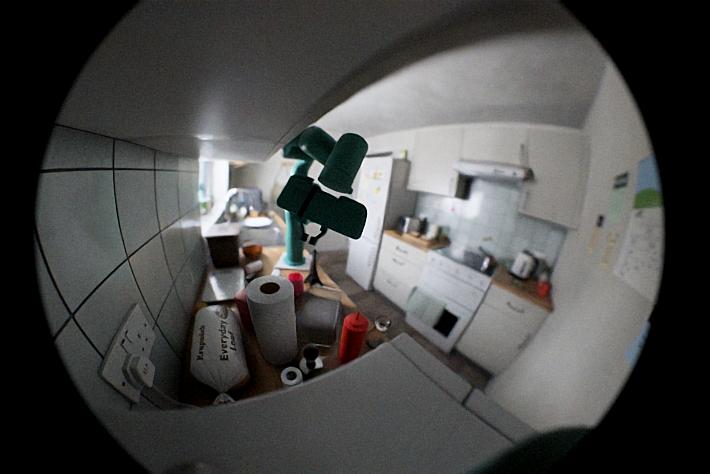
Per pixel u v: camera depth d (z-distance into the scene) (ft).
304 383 0.366
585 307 0.816
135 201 0.527
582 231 1.486
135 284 0.484
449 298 3.983
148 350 0.410
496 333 2.769
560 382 0.567
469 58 1.747
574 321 0.934
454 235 5.512
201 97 0.262
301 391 0.338
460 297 3.653
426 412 0.285
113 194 0.337
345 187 1.090
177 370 0.617
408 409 0.302
